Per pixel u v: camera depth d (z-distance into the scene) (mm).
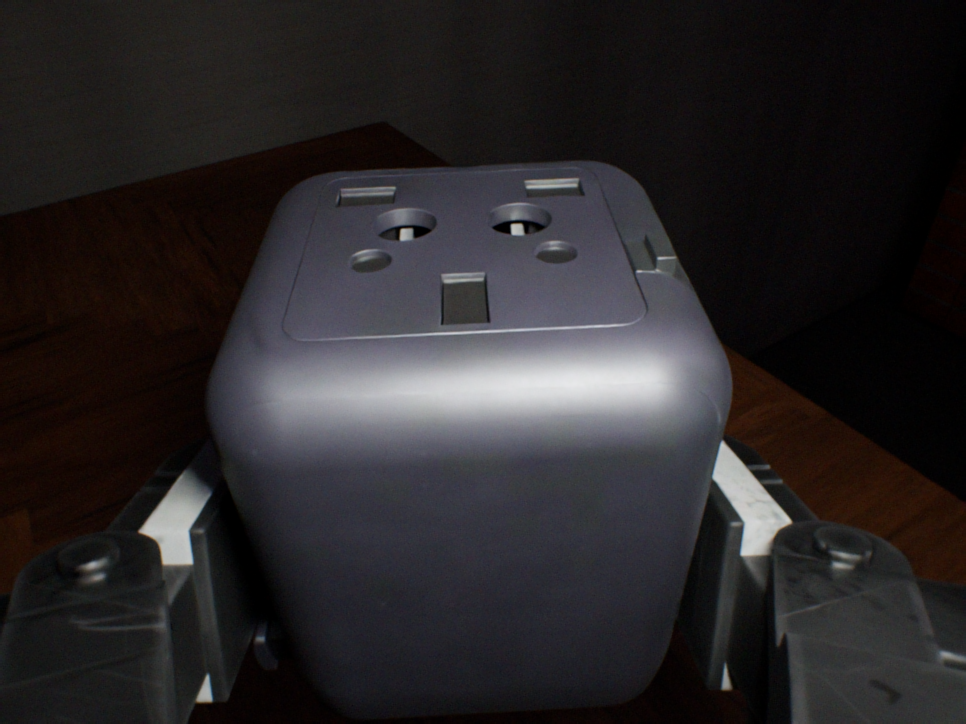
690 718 259
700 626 85
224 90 716
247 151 759
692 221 1244
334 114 791
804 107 1254
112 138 682
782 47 1142
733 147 1202
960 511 328
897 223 1680
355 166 658
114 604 60
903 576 65
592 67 954
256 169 661
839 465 352
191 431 388
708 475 68
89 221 590
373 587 73
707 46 1050
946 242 1585
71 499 352
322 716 265
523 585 73
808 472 350
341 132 726
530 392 60
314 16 727
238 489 66
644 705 264
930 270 1638
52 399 413
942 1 1321
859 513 329
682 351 62
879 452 358
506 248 74
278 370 61
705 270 1342
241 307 71
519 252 74
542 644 81
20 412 405
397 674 84
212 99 714
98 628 57
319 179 89
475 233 77
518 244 75
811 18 1145
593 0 901
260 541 70
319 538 67
